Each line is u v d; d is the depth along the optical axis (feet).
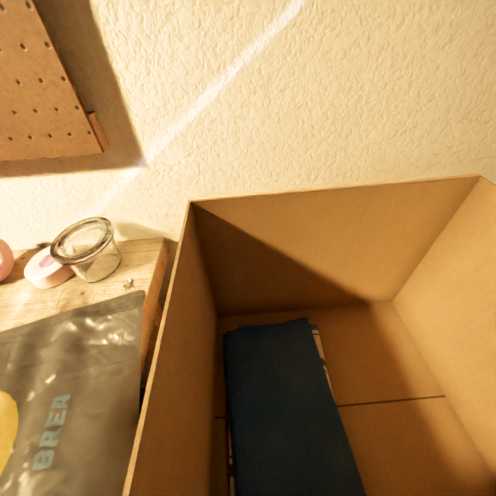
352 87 0.898
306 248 1.039
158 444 0.427
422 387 1.087
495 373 0.838
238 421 0.979
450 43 0.826
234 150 1.033
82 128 0.853
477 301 0.887
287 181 1.156
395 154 1.097
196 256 0.876
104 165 1.039
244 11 0.735
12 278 1.168
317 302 1.356
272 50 0.805
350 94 0.913
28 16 0.651
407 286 1.266
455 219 0.957
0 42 0.683
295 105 0.927
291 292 1.268
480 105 0.974
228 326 1.353
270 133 0.994
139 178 1.092
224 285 1.184
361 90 0.907
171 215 1.248
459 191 0.883
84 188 1.108
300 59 0.828
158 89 0.860
